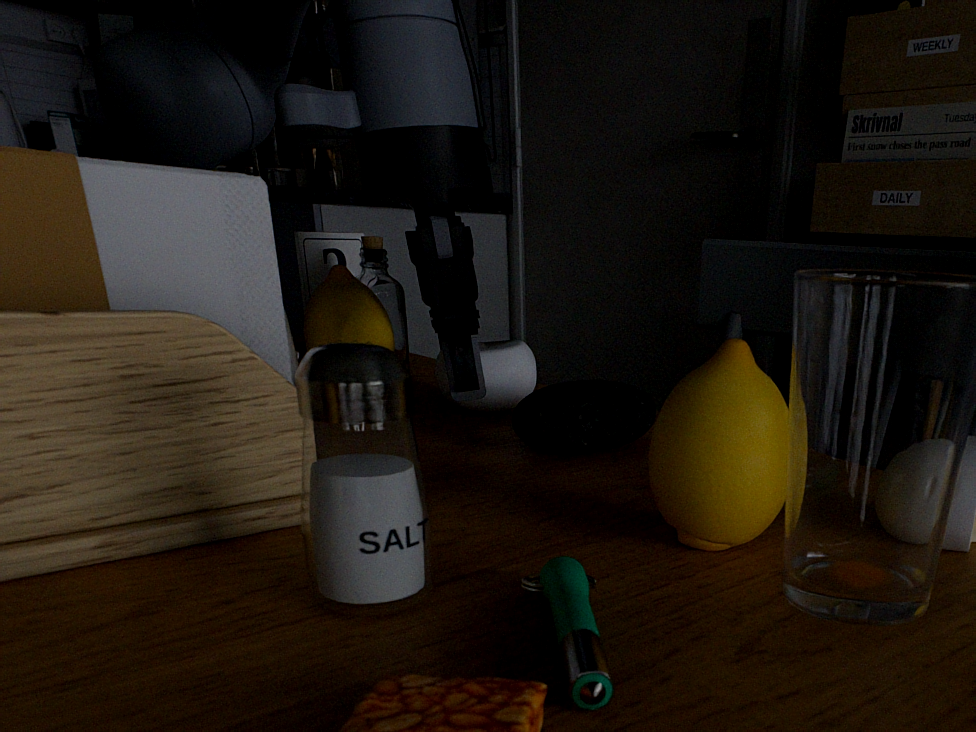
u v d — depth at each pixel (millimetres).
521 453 524
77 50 3729
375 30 526
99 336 326
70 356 321
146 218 342
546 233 2675
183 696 254
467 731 215
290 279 2575
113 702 250
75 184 325
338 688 261
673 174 2302
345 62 542
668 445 358
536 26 2507
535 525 404
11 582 322
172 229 348
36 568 326
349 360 280
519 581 342
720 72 2140
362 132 550
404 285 2623
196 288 359
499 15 2611
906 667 289
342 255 738
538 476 480
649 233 2402
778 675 280
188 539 358
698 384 354
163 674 266
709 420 348
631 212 2428
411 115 538
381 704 225
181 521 356
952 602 341
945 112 1690
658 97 2279
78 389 326
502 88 2657
